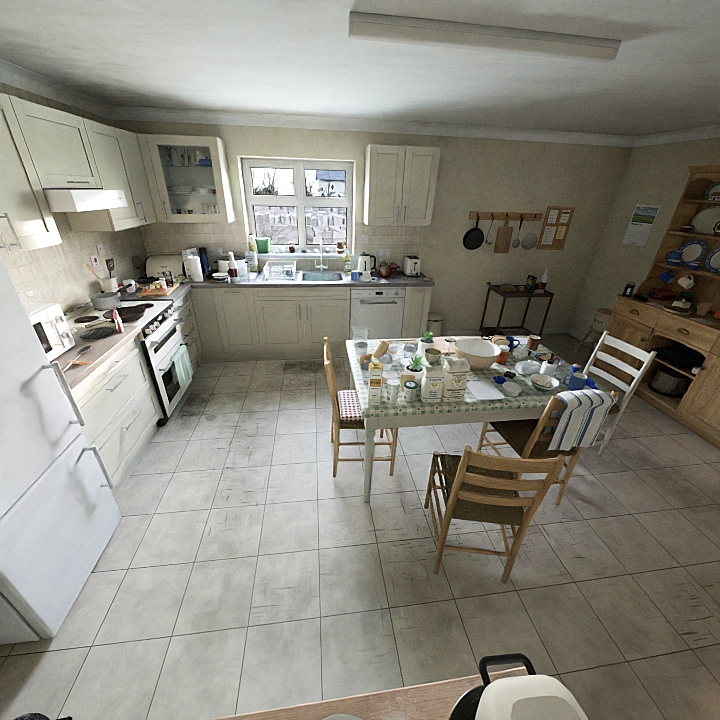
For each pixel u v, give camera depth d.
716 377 2.592
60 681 1.291
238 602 1.565
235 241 3.619
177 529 1.889
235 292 3.275
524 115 2.832
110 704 1.239
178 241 3.545
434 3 1.185
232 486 2.172
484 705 0.405
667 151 3.333
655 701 1.285
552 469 1.269
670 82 1.888
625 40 1.407
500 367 2.157
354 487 2.194
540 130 3.426
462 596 1.616
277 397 3.106
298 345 3.681
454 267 4.091
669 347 3.166
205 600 1.568
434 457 1.846
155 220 3.134
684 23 1.247
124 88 2.362
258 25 1.388
